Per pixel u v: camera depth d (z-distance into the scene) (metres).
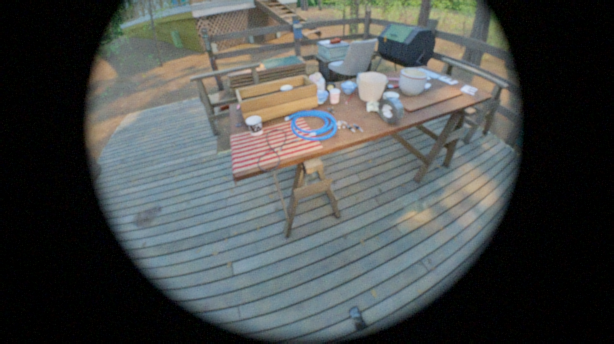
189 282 1.095
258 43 8.234
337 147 0.999
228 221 1.479
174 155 2.169
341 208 1.527
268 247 1.304
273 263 1.226
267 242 1.334
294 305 1.003
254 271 1.172
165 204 1.614
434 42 2.428
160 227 1.425
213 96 3.455
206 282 1.106
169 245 1.304
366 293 1.027
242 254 1.266
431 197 1.528
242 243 1.332
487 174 1.637
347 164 1.913
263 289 1.080
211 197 1.675
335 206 1.337
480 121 1.857
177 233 1.389
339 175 1.805
